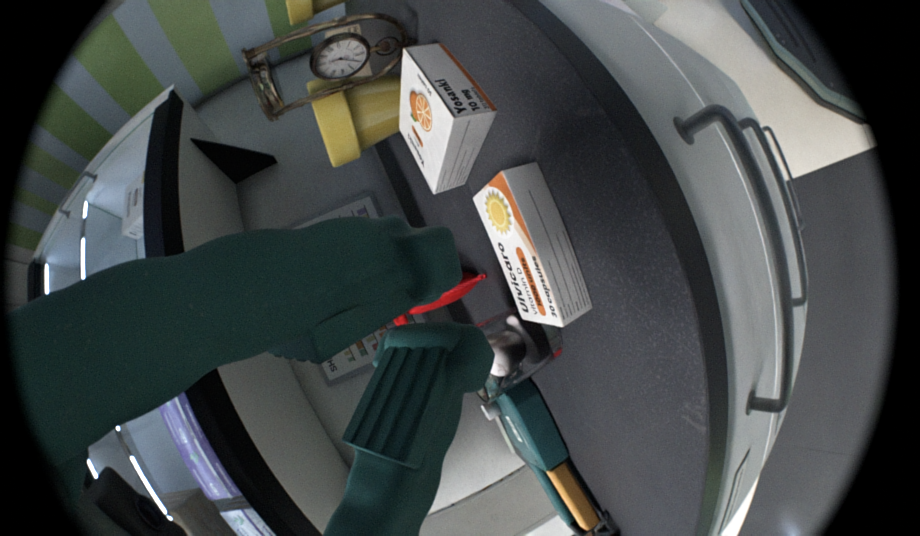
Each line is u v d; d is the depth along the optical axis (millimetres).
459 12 106
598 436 173
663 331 94
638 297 102
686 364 85
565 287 129
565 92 88
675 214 77
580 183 108
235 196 433
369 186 509
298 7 171
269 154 435
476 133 148
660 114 98
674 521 96
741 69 250
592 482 207
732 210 108
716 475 77
